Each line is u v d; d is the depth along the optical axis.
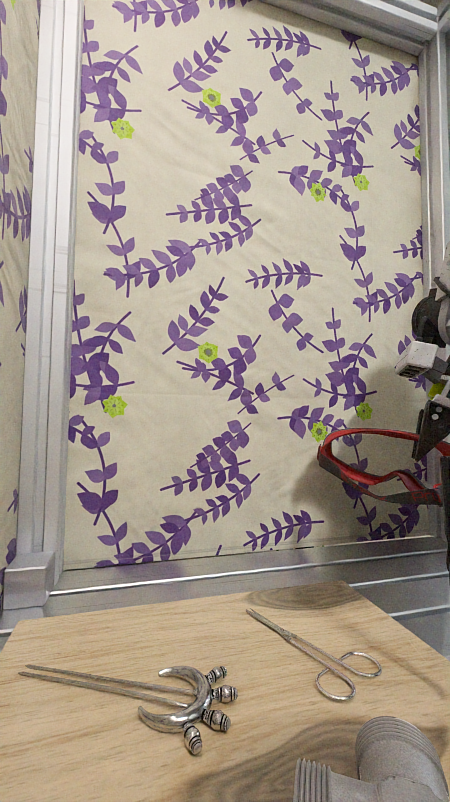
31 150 0.367
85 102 0.429
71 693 0.216
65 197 0.379
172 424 0.436
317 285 0.502
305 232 0.502
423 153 0.558
